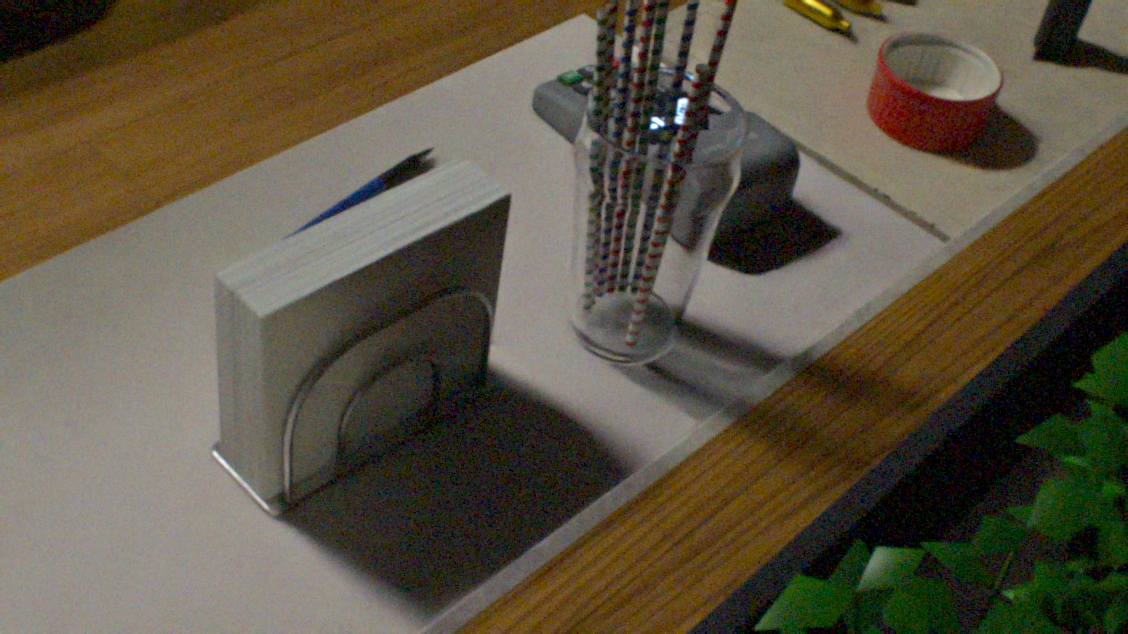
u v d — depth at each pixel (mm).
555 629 702
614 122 799
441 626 697
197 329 823
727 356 861
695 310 885
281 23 2651
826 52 1169
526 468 781
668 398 831
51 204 2236
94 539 715
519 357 839
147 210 2253
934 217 1035
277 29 2636
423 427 788
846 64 1161
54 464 744
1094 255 959
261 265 679
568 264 901
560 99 980
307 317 678
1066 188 1007
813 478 791
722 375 849
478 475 774
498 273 771
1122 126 1073
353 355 721
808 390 838
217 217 891
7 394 773
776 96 1117
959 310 903
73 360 795
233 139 2400
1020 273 936
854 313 892
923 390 849
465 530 747
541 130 993
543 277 889
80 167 2305
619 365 844
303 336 684
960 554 425
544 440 797
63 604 687
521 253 902
